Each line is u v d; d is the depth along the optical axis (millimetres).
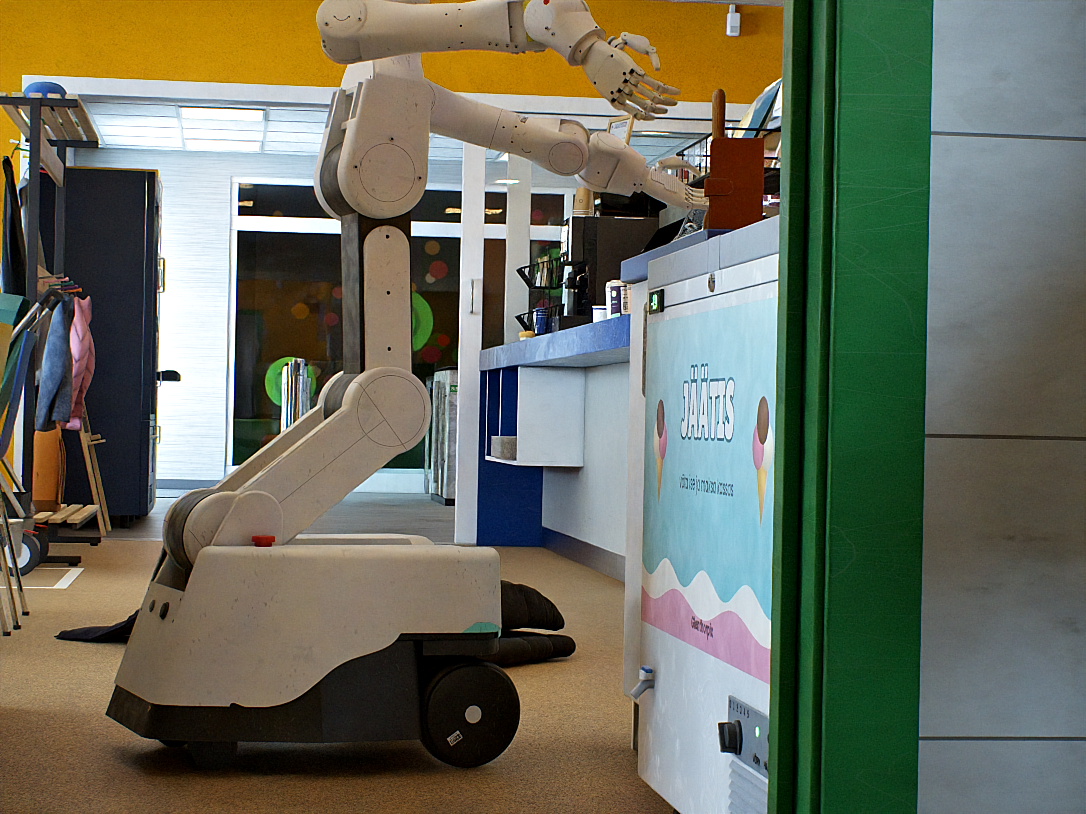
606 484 8971
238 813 3440
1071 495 1518
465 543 10887
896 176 1490
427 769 3908
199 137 16802
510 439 9600
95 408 11588
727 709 2793
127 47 10593
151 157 17639
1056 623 1516
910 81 1491
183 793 3610
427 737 3892
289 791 3650
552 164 4309
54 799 3529
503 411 10158
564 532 10062
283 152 17654
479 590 3893
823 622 1495
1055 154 1517
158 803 3513
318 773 3840
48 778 3728
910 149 1491
